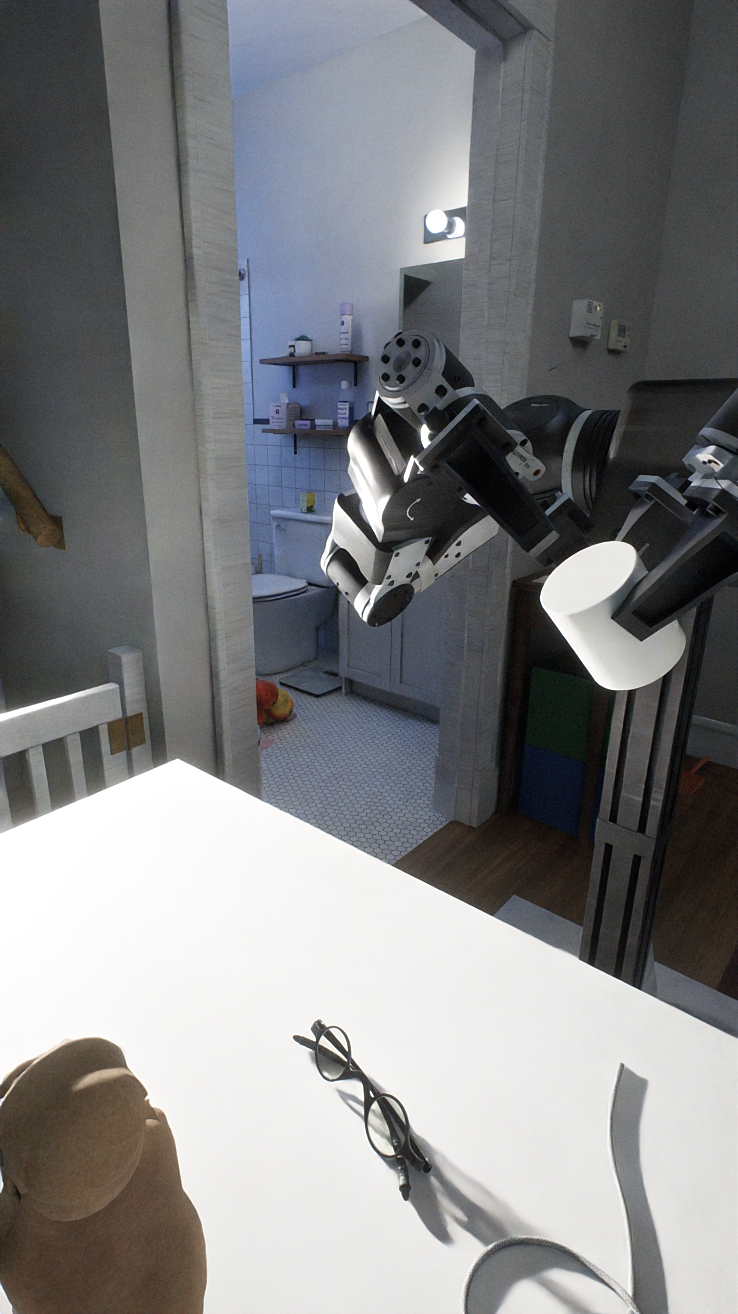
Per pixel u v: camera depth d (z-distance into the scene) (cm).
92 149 92.7
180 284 101.6
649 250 225.6
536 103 157.0
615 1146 44.2
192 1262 31.5
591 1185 41.9
